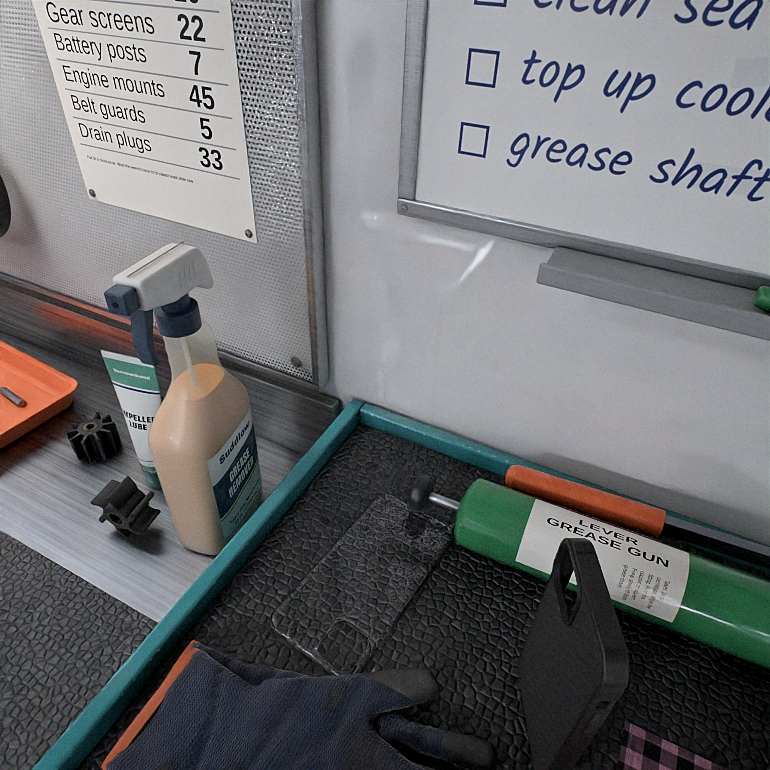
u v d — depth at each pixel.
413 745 0.342
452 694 0.374
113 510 0.535
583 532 0.410
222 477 0.500
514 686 0.379
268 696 0.350
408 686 0.356
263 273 0.526
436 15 0.352
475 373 0.502
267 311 0.551
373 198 0.452
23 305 0.764
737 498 0.451
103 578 0.526
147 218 0.556
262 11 0.389
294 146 0.437
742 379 0.398
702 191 0.339
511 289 0.441
